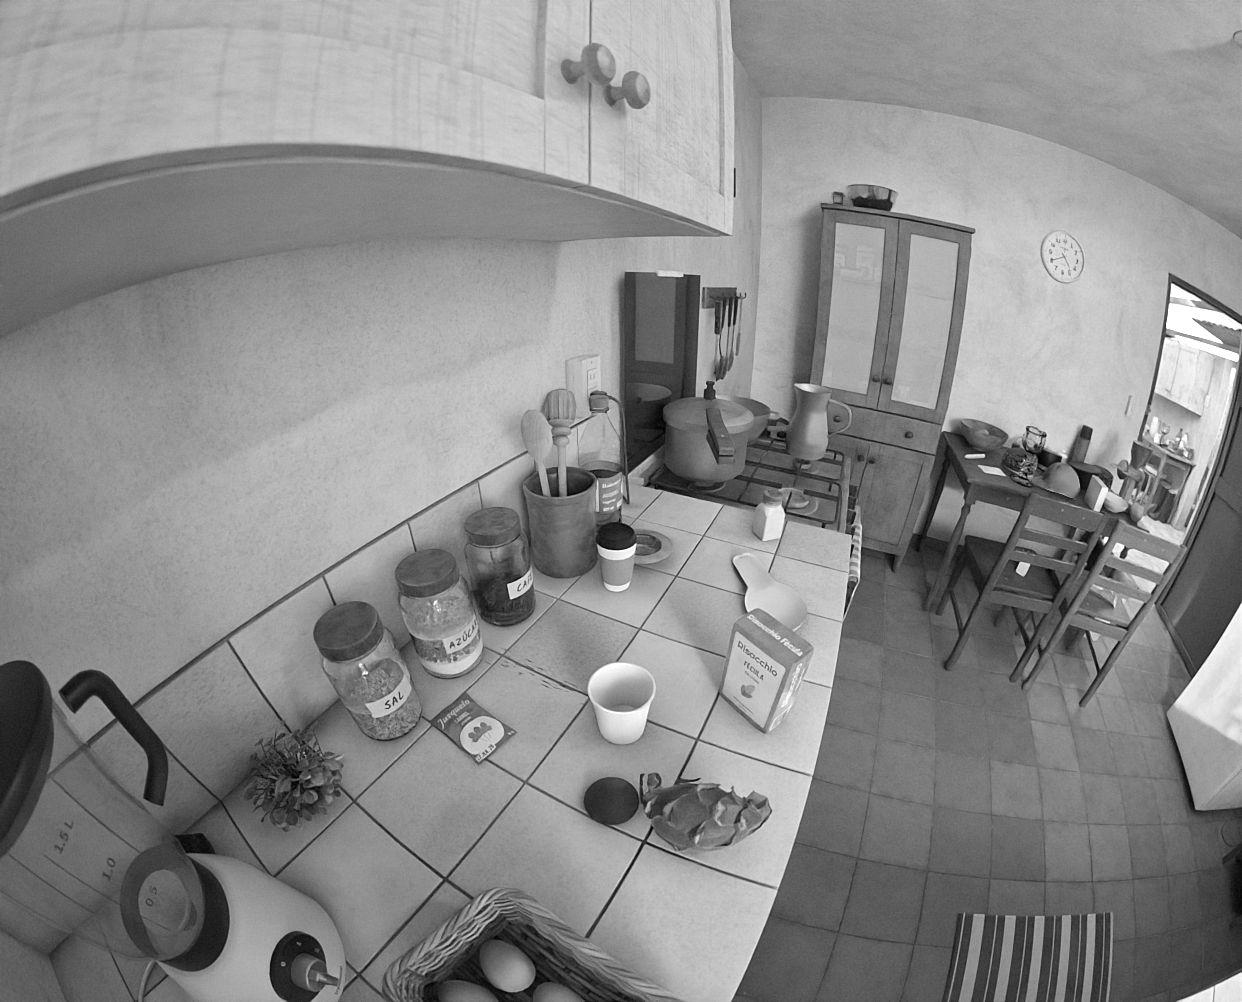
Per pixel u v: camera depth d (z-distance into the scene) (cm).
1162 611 144.7
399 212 29.5
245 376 34.7
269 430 38.8
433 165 18.9
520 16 17.3
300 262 36.2
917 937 66.8
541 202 33.6
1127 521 117.2
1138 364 127.2
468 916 25.2
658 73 32.7
